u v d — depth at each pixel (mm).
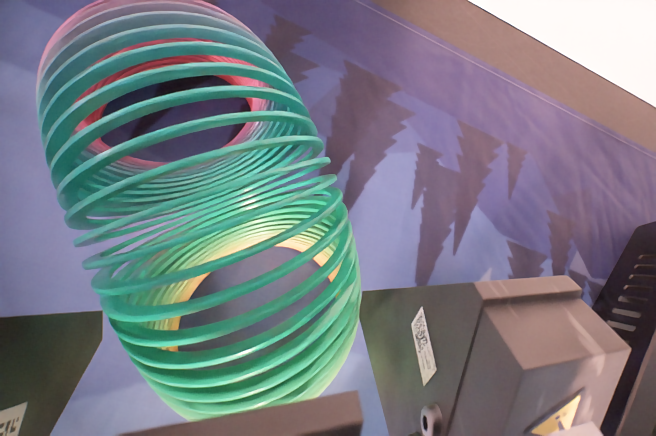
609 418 171
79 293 157
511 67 337
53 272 156
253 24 246
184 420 154
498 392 65
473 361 73
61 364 92
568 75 367
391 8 306
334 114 242
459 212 250
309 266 198
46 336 84
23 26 190
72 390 100
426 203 243
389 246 221
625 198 324
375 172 237
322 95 244
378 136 249
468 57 317
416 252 226
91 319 107
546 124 322
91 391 147
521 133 305
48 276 155
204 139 203
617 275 269
